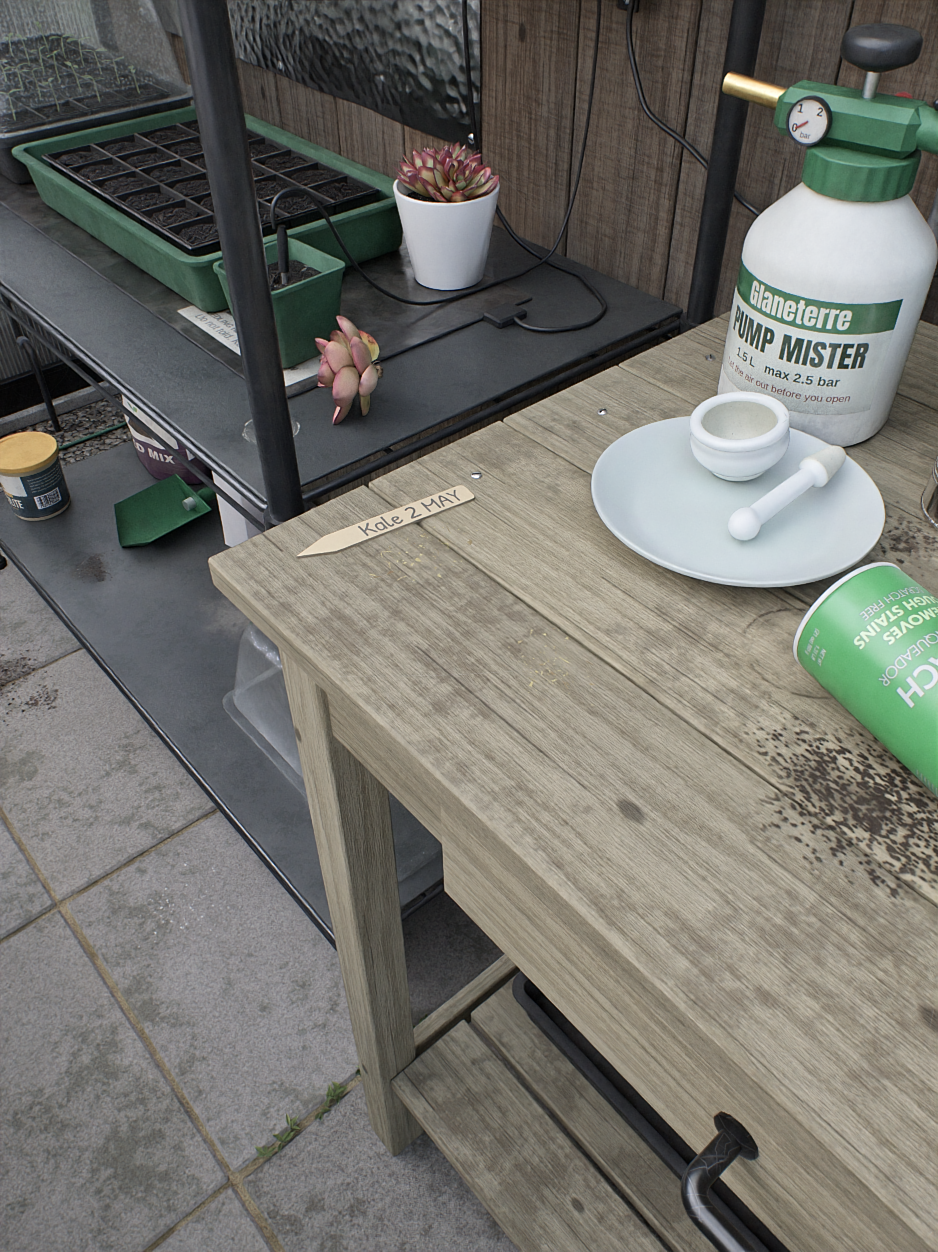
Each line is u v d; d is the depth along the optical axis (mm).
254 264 591
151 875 1435
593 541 602
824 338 613
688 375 745
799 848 443
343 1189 1136
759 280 621
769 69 827
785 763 478
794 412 651
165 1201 1128
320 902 1218
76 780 1558
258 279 598
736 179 896
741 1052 378
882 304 597
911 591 467
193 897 1408
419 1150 1165
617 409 711
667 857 440
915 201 784
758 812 457
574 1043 1046
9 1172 1151
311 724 663
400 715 501
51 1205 1126
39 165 1069
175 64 1557
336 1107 1201
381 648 536
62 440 2259
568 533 608
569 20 956
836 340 612
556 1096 1011
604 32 932
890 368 637
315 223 954
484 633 544
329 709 637
